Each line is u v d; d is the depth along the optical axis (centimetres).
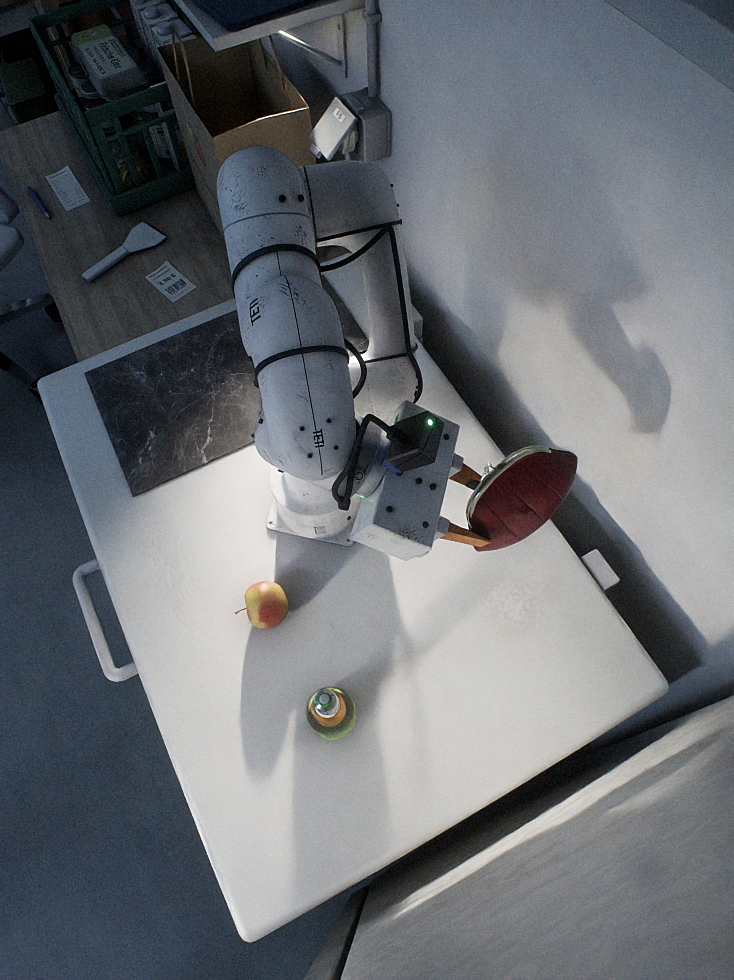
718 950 17.3
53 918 144.5
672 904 23.0
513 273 91.6
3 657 173.3
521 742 79.6
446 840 130.5
